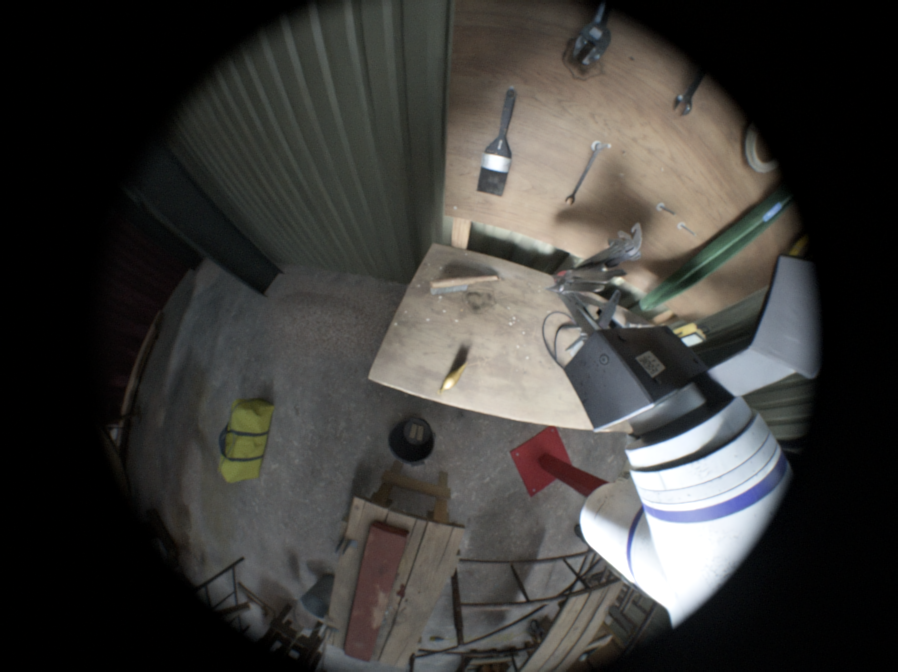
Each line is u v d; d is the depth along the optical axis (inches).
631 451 2.62
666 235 10.22
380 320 55.72
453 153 12.24
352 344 51.48
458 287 21.03
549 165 10.82
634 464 2.46
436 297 20.91
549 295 22.66
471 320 19.92
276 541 18.93
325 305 53.42
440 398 16.15
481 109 7.74
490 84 5.57
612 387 2.99
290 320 50.31
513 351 18.70
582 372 4.07
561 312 21.25
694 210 5.99
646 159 5.79
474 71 4.73
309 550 20.98
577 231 16.15
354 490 33.57
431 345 18.33
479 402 16.23
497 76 4.84
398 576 11.50
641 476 2.03
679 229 8.63
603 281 5.37
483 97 6.71
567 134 7.58
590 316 5.78
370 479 35.69
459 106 7.77
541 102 5.92
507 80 4.98
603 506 3.80
